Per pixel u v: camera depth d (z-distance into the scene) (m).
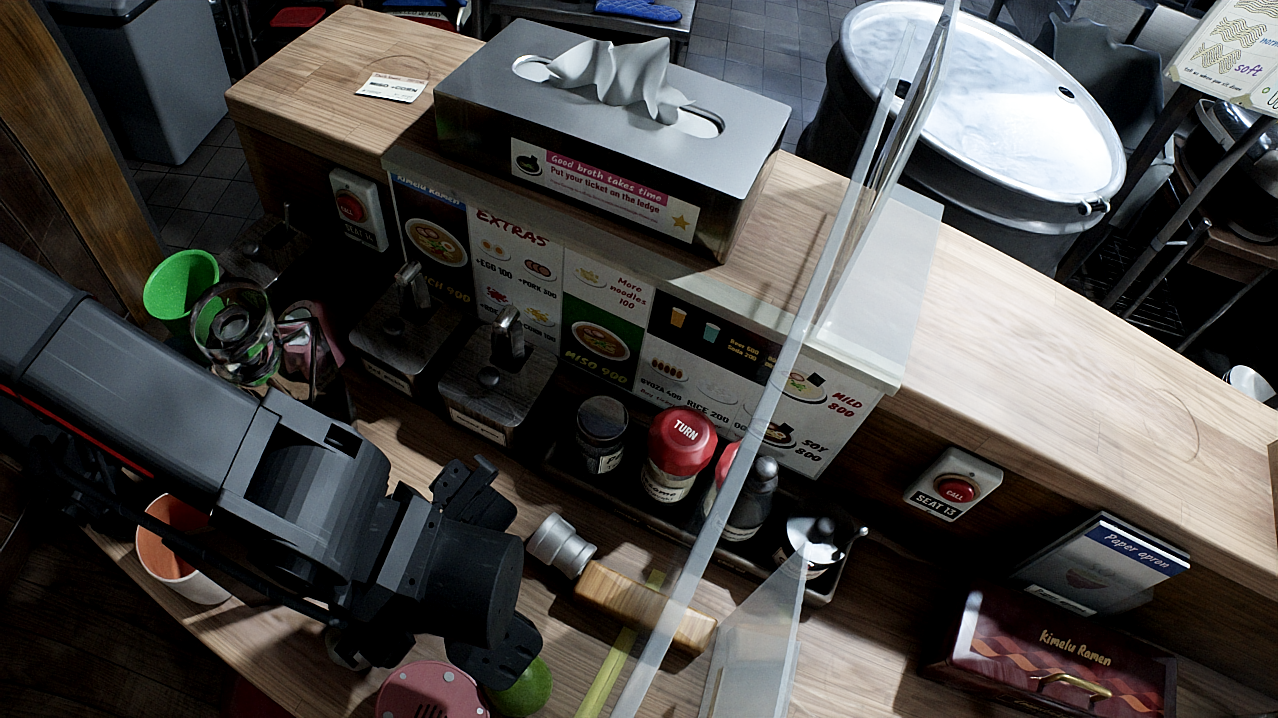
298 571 0.269
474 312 0.671
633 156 0.480
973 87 1.212
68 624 1.202
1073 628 0.517
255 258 0.646
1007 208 1.062
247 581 0.292
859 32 1.263
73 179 1.242
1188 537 0.437
